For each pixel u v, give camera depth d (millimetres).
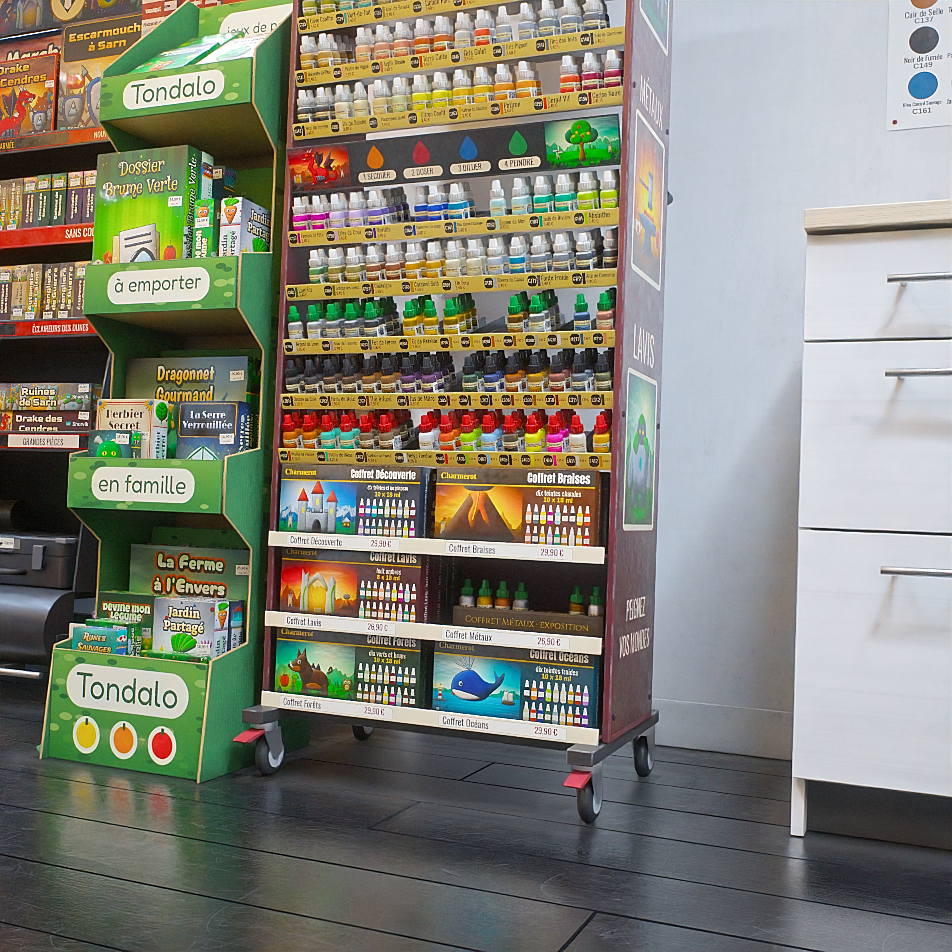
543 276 1713
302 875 1357
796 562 2131
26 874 1324
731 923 1248
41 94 2866
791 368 2152
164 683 1828
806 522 1603
